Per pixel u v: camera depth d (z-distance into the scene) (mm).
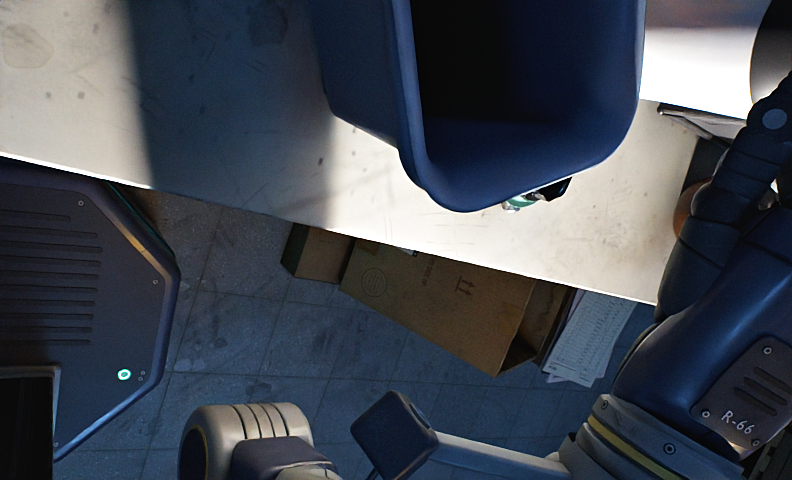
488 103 326
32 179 738
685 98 305
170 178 303
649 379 204
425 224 406
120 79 275
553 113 291
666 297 208
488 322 1029
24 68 254
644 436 200
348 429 1527
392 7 189
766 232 182
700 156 558
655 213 551
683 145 537
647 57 307
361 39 259
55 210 763
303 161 340
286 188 340
